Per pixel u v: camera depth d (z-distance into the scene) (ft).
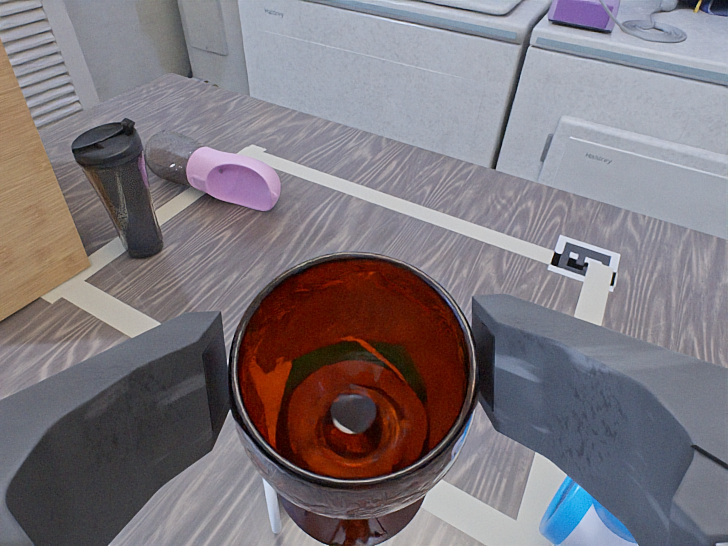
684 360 0.252
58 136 2.555
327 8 3.421
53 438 0.220
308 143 2.597
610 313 1.777
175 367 0.303
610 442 0.255
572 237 2.093
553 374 0.294
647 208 3.076
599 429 0.262
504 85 3.149
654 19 3.052
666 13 3.160
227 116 2.788
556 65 2.926
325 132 2.692
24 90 3.917
